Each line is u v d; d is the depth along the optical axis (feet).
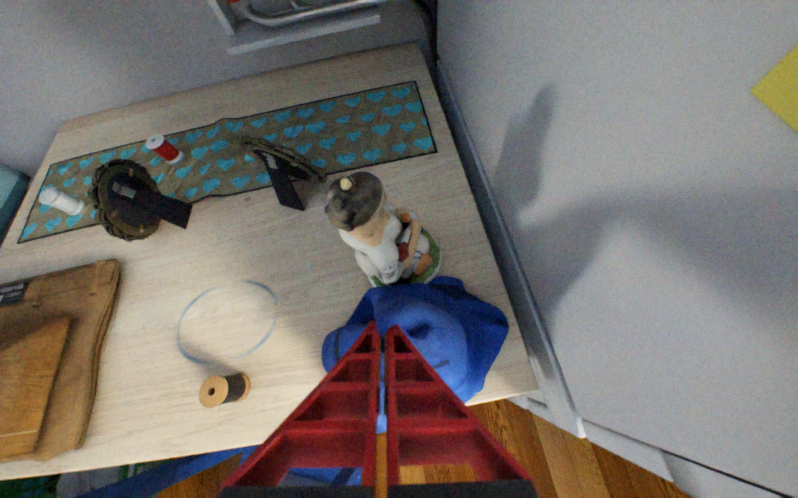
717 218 0.343
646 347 0.503
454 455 0.284
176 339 1.079
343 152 1.403
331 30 1.382
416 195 1.256
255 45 1.379
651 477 2.866
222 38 1.566
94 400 1.007
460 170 1.292
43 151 1.967
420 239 0.859
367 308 1.049
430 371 0.338
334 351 0.702
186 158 1.498
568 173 0.637
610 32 0.442
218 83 1.771
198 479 3.259
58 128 1.837
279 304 1.101
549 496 2.897
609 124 0.488
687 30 0.329
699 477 0.430
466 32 1.079
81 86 1.632
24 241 1.371
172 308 1.137
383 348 0.415
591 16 0.472
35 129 1.805
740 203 0.314
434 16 1.479
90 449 0.936
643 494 2.814
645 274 0.476
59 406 0.942
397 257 0.680
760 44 0.264
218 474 3.265
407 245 0.714
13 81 1.519
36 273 1.281
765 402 0.321
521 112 0.792
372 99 1.549
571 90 0.567
